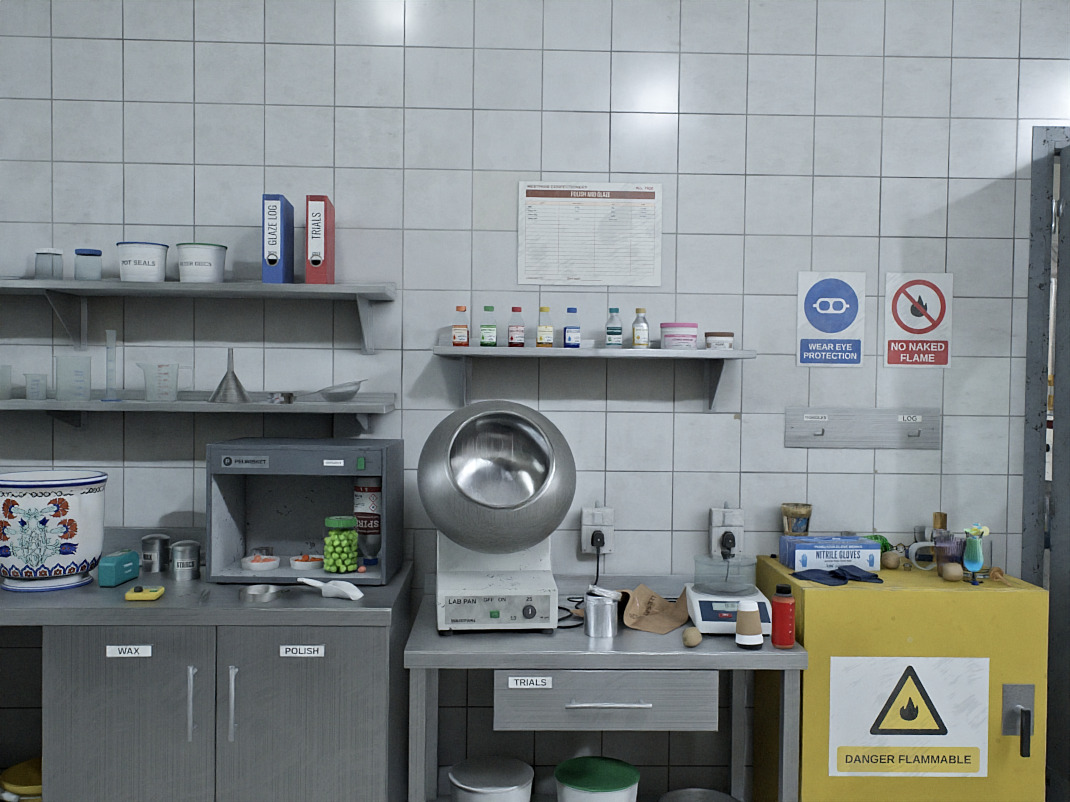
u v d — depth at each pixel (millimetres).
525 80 2865
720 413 2909
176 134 2838
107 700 2282
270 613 2282
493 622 2429
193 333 2856
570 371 2891
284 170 2850
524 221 2872
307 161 2852
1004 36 2905
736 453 2912
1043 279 2923
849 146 2899
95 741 2283
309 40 2843
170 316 2851
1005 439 2936
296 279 2859
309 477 2789
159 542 2672
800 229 2901
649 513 2909
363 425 2784
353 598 2375
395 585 2534
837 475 2924
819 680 2469
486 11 2856
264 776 2297
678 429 2905
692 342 2744
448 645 2343
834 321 2907
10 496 2386
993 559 2945
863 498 2928
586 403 2895
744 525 2919
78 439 2852
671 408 2903
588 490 2902
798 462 2919
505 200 2872
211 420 2862
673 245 2891
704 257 2895
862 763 2477
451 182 2866
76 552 2447
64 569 2433
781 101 2890
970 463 2935
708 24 2877
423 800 2331
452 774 2596
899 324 2914
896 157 2904
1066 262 2861
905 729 2478
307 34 2842
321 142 2851
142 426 2857
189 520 2868
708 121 2885
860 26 2891
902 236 2912
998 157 2914
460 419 2446
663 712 2323
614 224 2880
